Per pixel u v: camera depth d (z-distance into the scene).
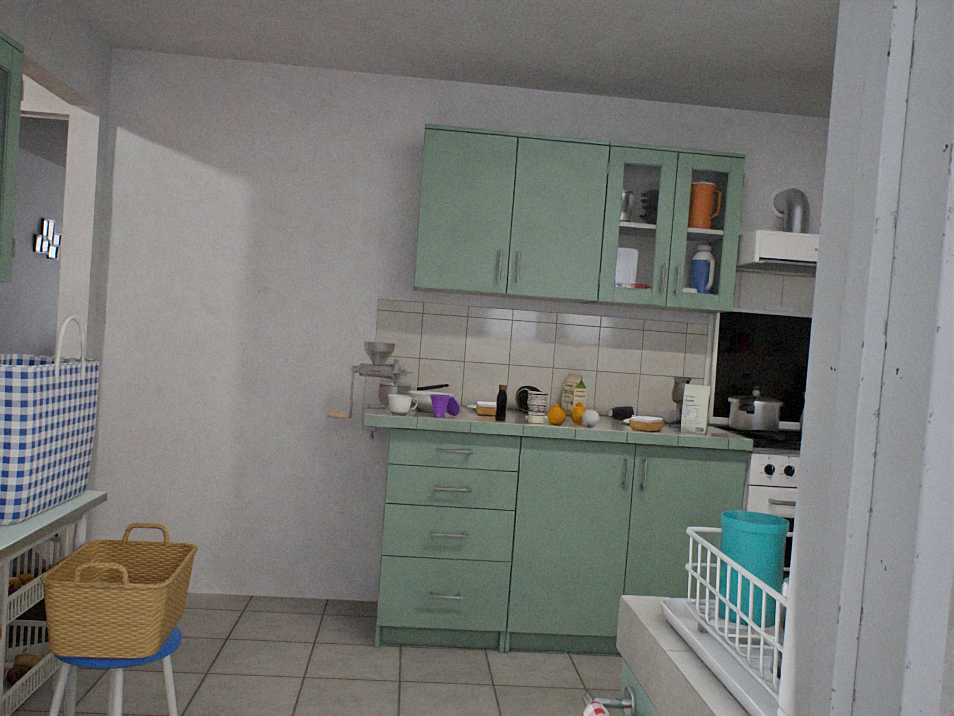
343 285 3.810
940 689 0.409
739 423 3.709
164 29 3.402
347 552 3.859
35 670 2.539
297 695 2.846
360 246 3.809
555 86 3.777
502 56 3.424
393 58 3.553
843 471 0.453
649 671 0.998
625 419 3.615
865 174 0.452
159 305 3.750
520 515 3.324
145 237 3.734
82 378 2.077
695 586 3.391
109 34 3.517
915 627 0.407
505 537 3.323
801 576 0.516
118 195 3.718
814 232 3.972
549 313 3.879
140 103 3.710
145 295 3.744
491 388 3.871
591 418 3.376
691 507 3.377
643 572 3.372
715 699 0.827
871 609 0.439
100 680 2.848
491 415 3.541
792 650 0.521
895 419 0.430
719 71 3.409
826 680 0.455
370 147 3.796
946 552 0.406
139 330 3.748
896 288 0.437
